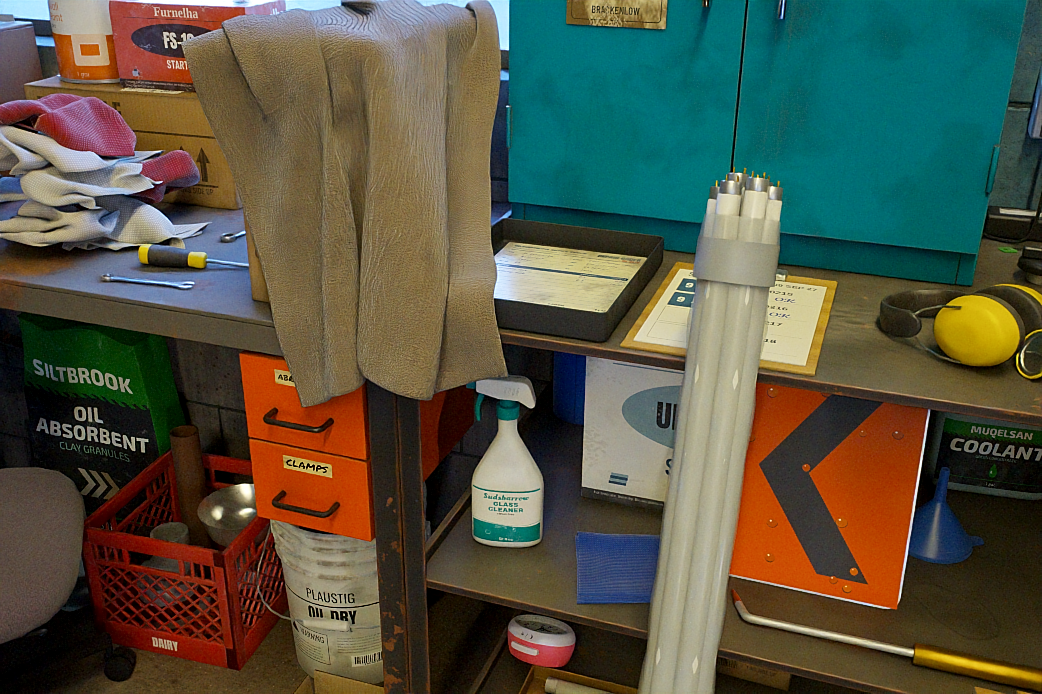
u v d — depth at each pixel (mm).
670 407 1575
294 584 2003
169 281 1566
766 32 1382
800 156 1429
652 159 1501
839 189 1428
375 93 1279
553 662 1875
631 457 1630
